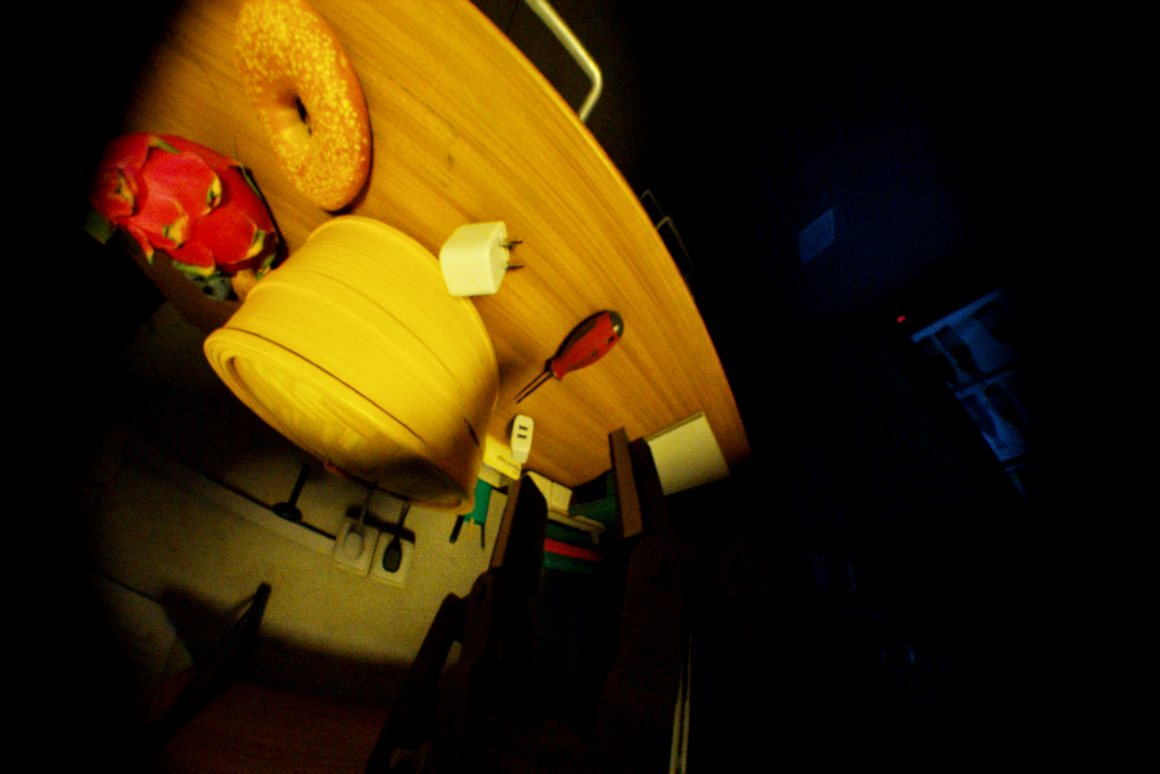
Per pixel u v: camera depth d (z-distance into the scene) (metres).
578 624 0.642
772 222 0.563
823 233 0.502
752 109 0.376
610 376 0.212
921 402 0.406
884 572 0.567
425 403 0.122
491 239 0.106
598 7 0.320
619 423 0.268
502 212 0.119
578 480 0.429
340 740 0.192
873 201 0.356
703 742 0.912
